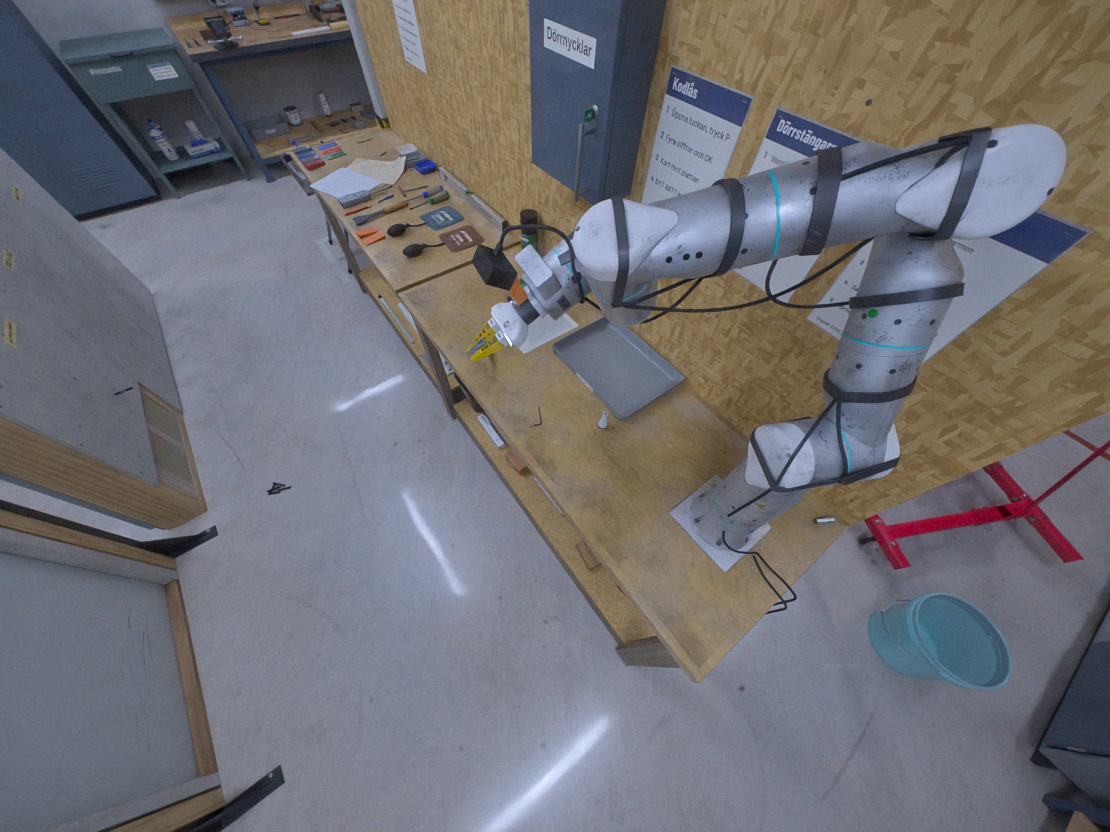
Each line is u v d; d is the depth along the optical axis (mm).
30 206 1901
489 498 1928
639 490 1023
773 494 688
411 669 1534
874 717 1477
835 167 402
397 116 2047
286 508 1882
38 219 1902
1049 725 1467
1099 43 411
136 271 2829
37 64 2544
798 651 1591
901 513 1923
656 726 1450
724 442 1108
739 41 668
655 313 1179
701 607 872
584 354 1278
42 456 1289
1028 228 511
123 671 1304
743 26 653
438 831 1290
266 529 1825
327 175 1892
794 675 1546
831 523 983
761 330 911
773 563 927
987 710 1495
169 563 1697
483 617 1639
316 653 1558
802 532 969
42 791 956
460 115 1529
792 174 425
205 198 3382
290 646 1569
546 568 1751
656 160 913
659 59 793
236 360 2385
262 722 1436
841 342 586
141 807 1085
